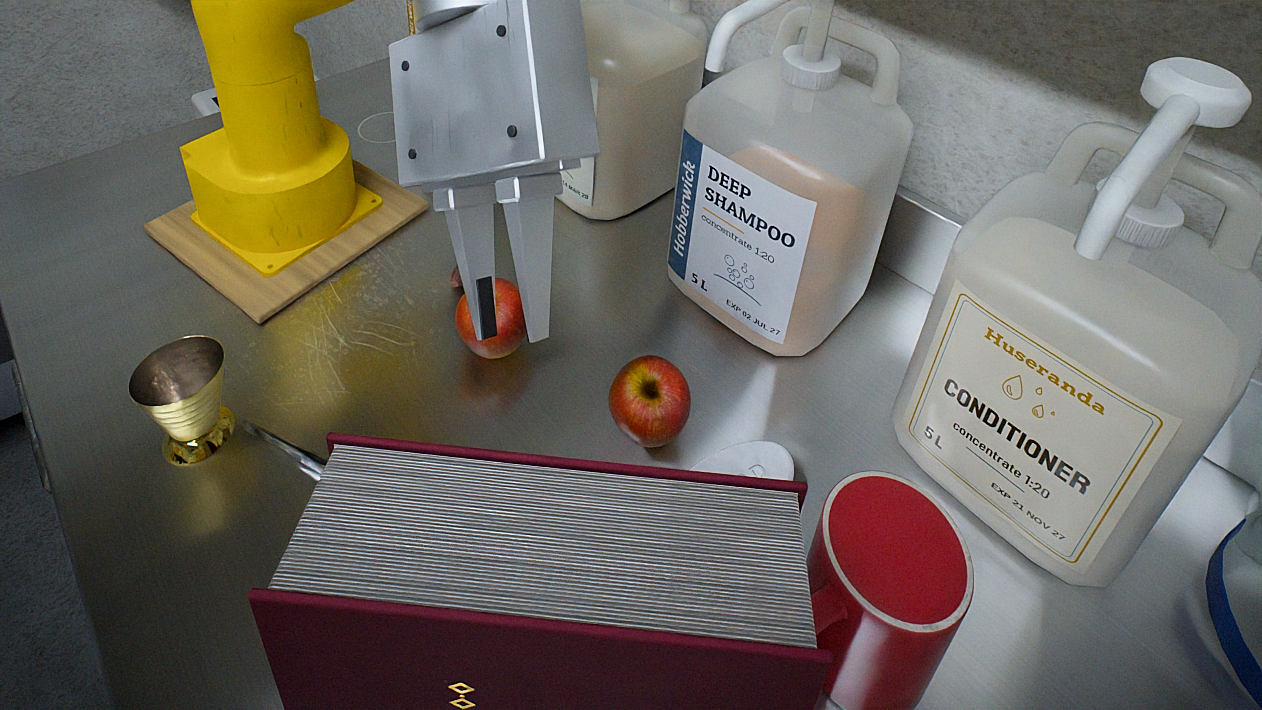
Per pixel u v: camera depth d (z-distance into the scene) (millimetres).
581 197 726
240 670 389
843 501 401
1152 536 489
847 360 603
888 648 355
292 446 494
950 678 409
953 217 646
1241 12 468
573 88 364
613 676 280
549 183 370
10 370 1261
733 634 274
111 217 688
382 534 296
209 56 587
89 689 1044
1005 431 452
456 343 589
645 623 274
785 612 280
